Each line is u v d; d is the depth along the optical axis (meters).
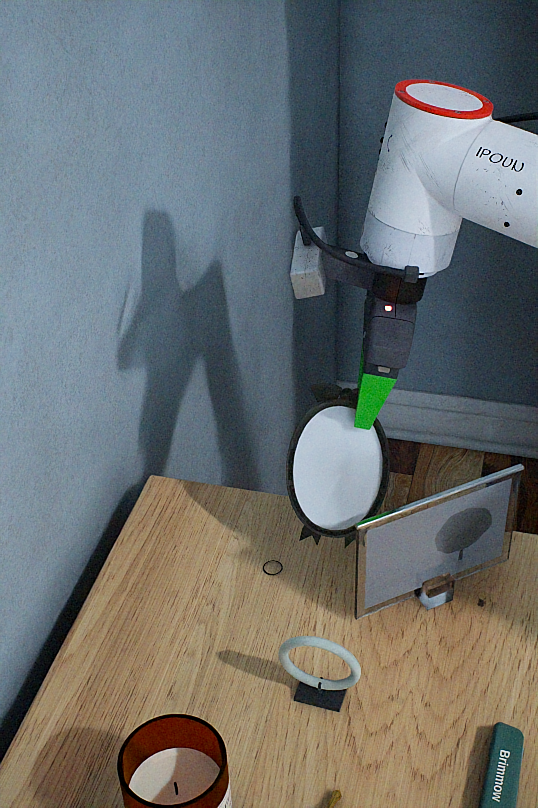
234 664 0.999
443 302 2.363
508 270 2.277
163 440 1.343
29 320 0.937
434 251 0.898
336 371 2.544
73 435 1.065
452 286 2.334
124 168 1.101
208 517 1.153
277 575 1.085
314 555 1.105
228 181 1.468
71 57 0.948
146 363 1.244
